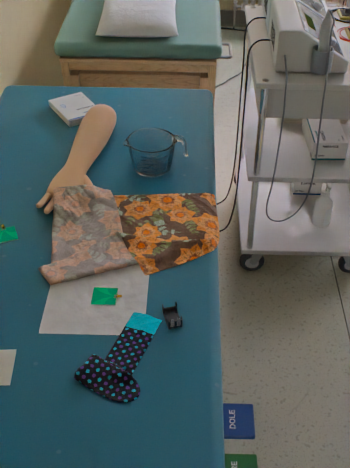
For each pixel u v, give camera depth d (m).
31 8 2.735
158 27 2.466
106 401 1.230
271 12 2.183
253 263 2.510
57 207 1.644
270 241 2.469
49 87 2.194
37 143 1.923
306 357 2.222
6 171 1.810
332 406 2.071
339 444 1.966
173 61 2.503
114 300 1.429
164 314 1.400
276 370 2.178
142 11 2.510
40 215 1.661
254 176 2.232
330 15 1.910
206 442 1.165
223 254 2.623
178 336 1.355
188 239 1.593
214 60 2.510
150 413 1.210
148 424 1.192
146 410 1.215
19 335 1.352
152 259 1.526
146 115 2.058
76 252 1.549
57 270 1.491
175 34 2.467
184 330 1.368
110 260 1.523
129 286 1.467
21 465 1.126
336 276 2.532
